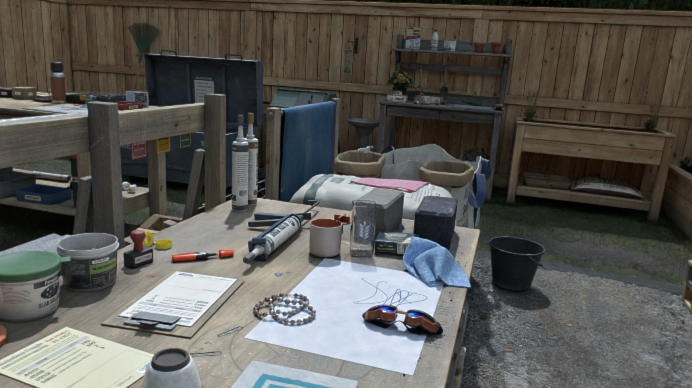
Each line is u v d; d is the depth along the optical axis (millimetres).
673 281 3392
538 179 4997
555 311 2861
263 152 6161
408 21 5573
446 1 6200
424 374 841
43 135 1177
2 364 794
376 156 2555
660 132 4803
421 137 5803
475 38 5398
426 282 1188
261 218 1558
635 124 5157
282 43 6035
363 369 844
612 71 5115
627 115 5160
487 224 4387
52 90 3517
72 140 1258
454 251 1413
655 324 2782
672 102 5024
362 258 1321
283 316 999
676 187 4730
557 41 5199
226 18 6170
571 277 3357
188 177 4758
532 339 2541
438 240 1414
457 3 6109
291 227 1403
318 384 795
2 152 1086
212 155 1808
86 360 818
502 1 5983
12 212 3910
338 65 5900
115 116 1295
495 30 5343
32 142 1152
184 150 4708
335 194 1892
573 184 5090
